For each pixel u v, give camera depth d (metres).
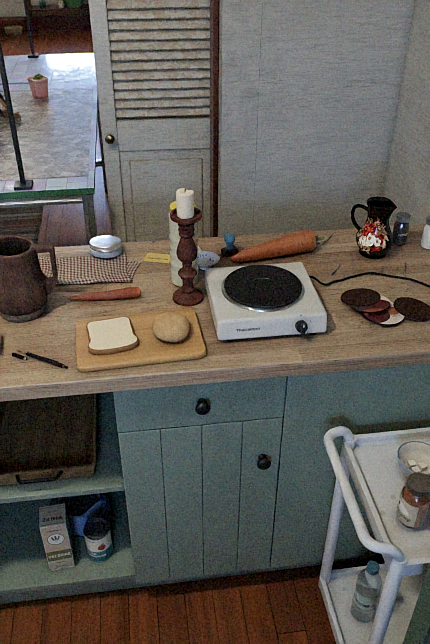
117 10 2.083
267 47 2.010
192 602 1.906
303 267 1.597
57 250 1.772
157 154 2.368
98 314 1.526
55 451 1.710
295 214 2.367
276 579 1.968
